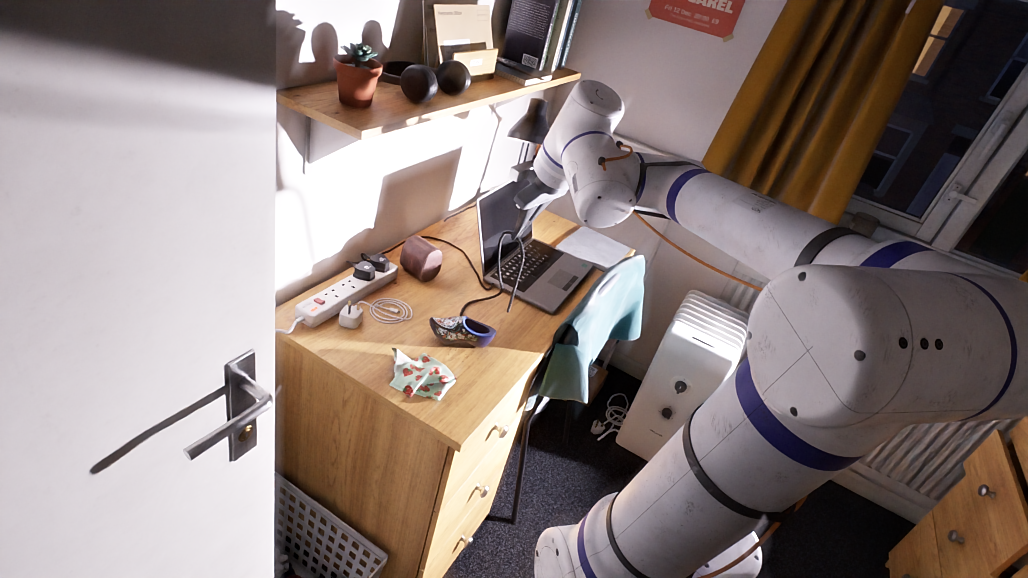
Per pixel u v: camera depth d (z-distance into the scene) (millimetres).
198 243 623
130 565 756
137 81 492
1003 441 1636
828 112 1738
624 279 1650
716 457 577
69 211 491
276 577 1453
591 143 968
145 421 669
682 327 1851
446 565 1574
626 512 731
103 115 481
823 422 446
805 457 509
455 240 1755
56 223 486
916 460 2040
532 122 1597
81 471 621
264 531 1024
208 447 689
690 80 2006
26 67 420
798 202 1912
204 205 608
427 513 1266
